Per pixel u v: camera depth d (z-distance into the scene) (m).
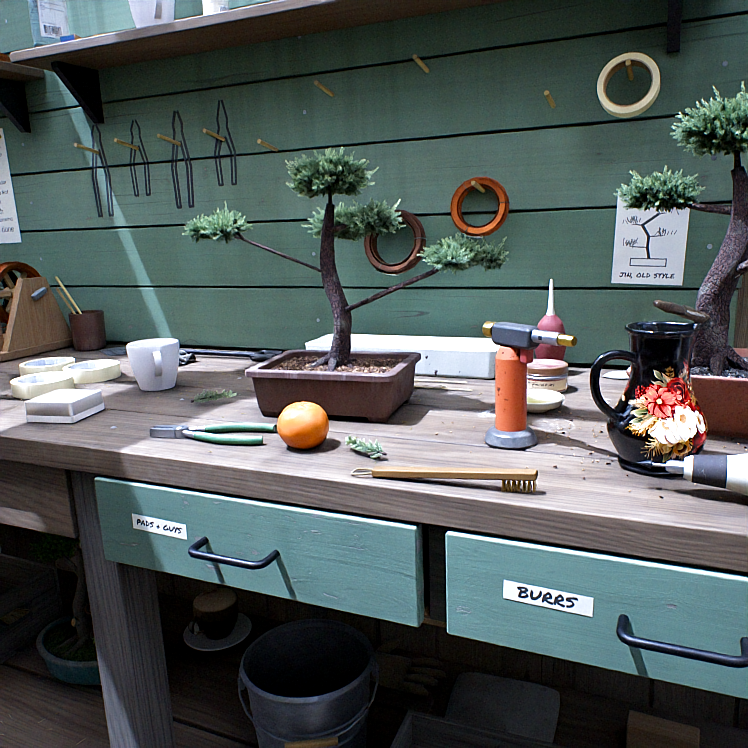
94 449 0.883
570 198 1.170
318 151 1.341
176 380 1.246
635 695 1.347
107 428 0.965
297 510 0.769
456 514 0.690
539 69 1.145
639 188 0.884
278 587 0.803
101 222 1.604
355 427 0.921
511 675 1.349
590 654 0.661
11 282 1.567
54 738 1.232
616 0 1.078
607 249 1.164
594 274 1.182
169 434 0.906
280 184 1.391
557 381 1.039
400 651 1.438
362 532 0.738
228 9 1.301
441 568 0.735
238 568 0.822
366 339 1.344
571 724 1.214
